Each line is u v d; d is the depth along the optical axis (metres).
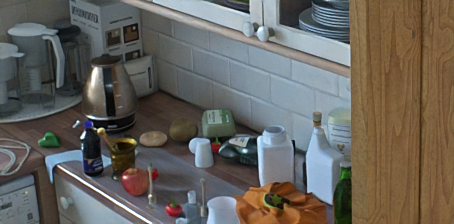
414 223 1.624
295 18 2.493
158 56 3.411
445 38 1.574
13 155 2.894
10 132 3.080
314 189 2.632
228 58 3.114
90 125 2.739
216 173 2.801
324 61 2.294
